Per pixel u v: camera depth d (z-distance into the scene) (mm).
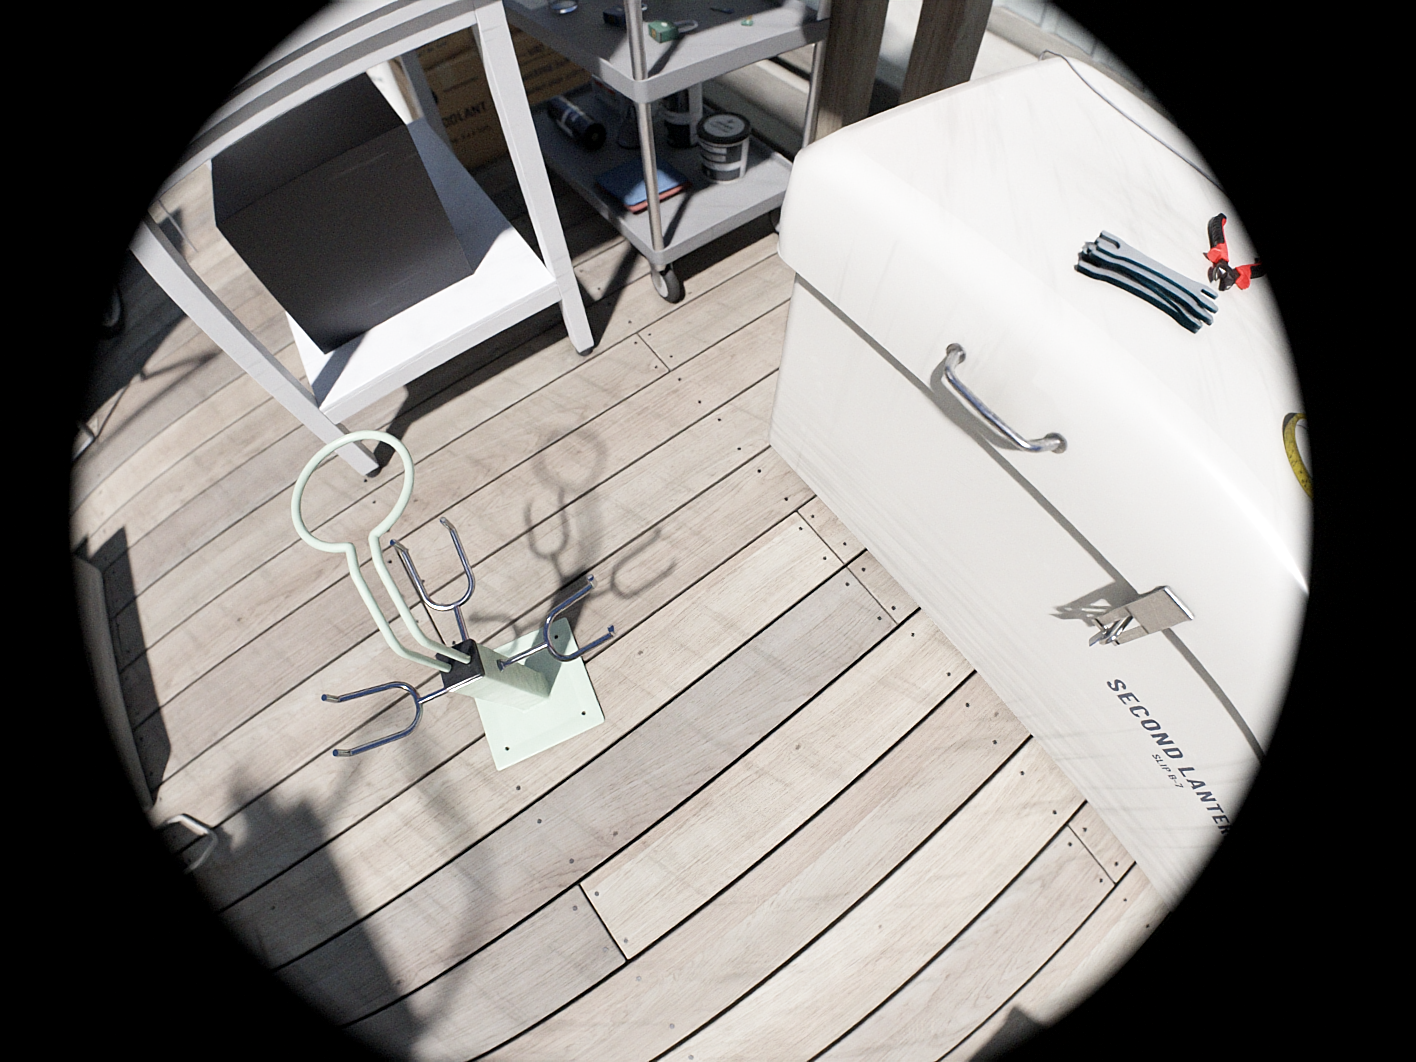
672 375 1208
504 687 742
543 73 1578
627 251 1378
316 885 809
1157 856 689
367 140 741
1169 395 405
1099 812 782
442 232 934
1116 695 619
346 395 937
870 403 737
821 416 864
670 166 1248
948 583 823
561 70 1604
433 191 867
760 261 1352
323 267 849
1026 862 794
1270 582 361
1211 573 406
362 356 968
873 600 983
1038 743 868
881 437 760
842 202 547
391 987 744
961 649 901
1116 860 780
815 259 626
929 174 523
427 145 1254
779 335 1244
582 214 1449
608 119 1392
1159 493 419
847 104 1056
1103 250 438
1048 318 449
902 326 571
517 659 733
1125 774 677
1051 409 471
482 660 674
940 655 937
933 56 829
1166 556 439
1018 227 489
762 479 1094
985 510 658
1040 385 469
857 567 1010
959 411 572
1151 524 438
